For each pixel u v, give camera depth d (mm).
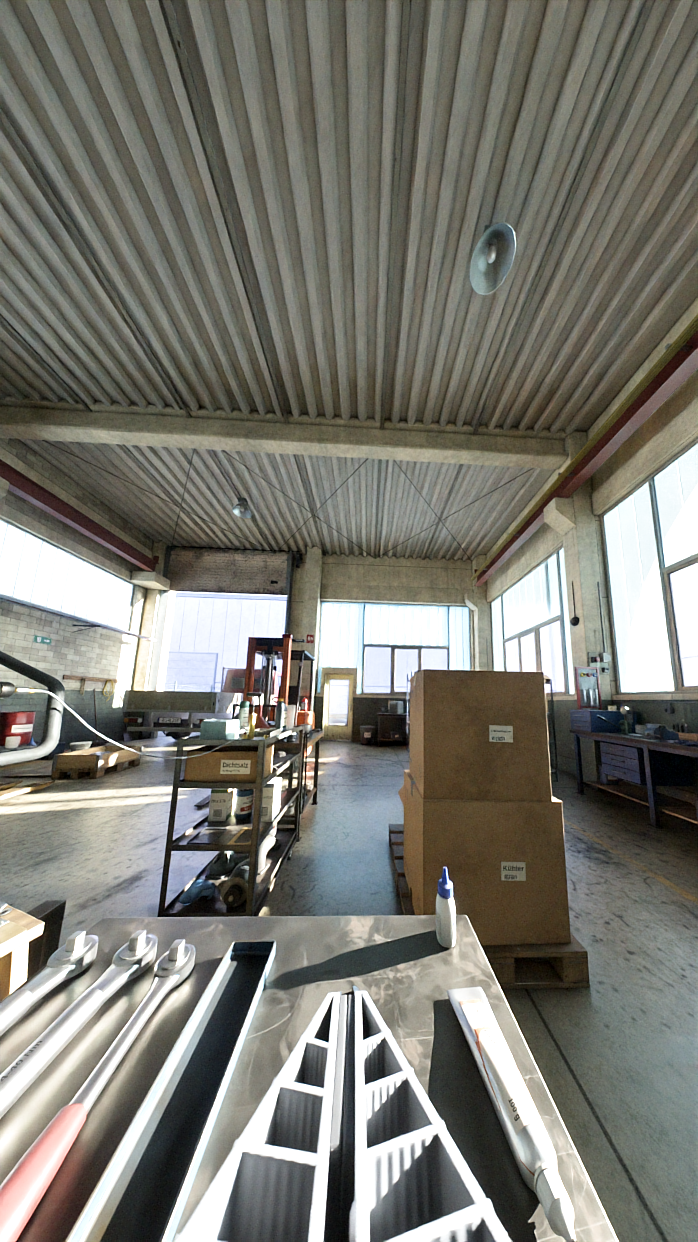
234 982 321
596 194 2389
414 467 5260
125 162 2330
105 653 6599
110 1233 170
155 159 2314
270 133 2197
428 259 2805
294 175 2334
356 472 5447
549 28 1807
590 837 2438
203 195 2475
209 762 1326
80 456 5223
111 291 3013
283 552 8399
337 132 2187
